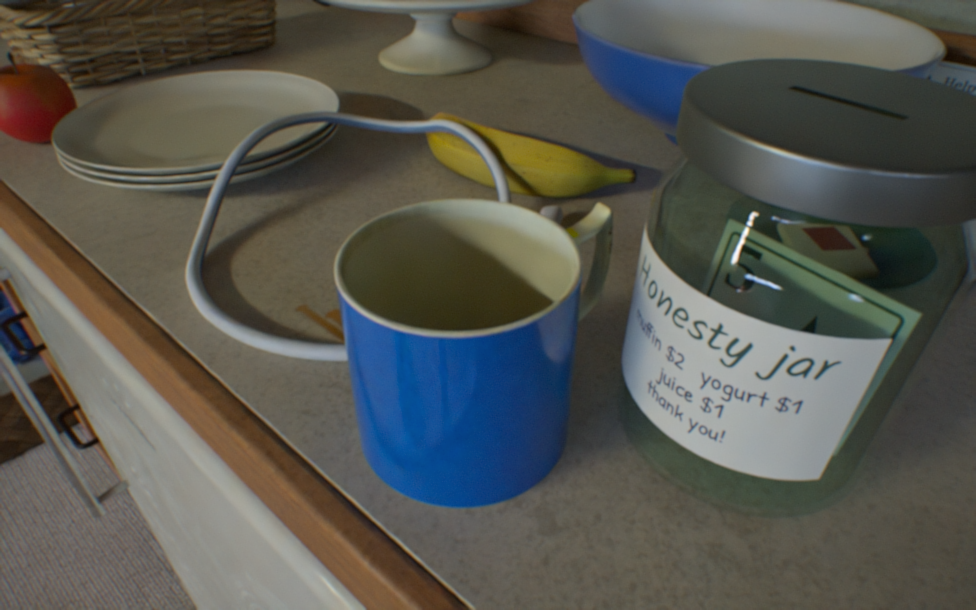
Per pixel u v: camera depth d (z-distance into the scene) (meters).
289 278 0.344
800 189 0.153
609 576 0.206
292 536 0.283
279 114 0.493
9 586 1.112
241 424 0.258
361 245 0.227
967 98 0.182
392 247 0.243
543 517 0.224
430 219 0.246
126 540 1.187
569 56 0.693
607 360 0.292
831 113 0.171
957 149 0.152
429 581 0.205
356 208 0.408
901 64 0.454
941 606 0.198
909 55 0.449
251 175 0.406
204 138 0.455
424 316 0.273
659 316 0.204
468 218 0.249
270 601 0.375
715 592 0.201
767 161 0.156
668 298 0.197
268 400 0.270
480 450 0.208
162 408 0.347
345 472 0.239
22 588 1.109
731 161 0.164
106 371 0.400
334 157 0.472
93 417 0.627
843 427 0.189
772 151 0.154
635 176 0.412
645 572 0.207
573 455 0.247
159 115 0.490
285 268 0.352
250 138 0.392
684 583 0.204
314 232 0.383
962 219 0.152
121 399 0.413
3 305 1.493
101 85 0.607
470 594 0.201
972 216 0.153
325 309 0.322
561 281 0.234
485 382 0.191
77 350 0.457
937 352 0.297
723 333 0.183
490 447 0.209
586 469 0.241
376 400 0.207
